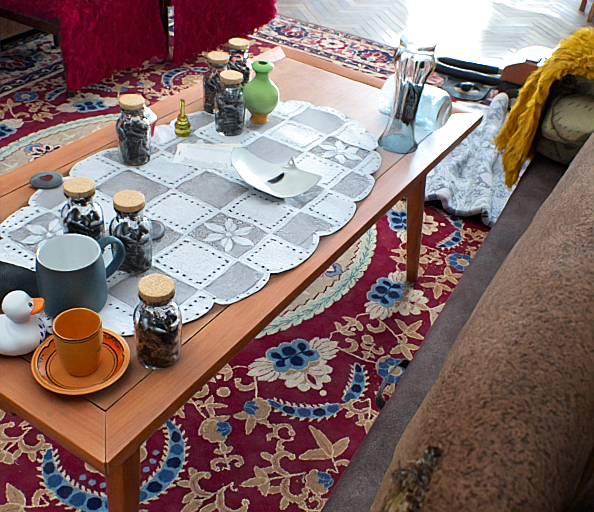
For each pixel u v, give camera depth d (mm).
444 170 2332
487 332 423
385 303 1869
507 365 384
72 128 2456
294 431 1504
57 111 2545
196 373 934
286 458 1447
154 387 908
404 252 2060
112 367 917
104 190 1259
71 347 856
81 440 832
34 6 2409
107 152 1358
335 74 1777
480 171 2323
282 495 1377
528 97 1907
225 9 3061
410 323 1815
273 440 1480
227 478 1396
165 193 1264
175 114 1519
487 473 348
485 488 344
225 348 975
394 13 3817
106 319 994
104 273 978
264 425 1509
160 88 2779
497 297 464
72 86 2494
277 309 1064
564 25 3936
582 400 371
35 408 863
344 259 2005
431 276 1981
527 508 338
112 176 1293
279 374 1630
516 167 1751
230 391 1575
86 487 1350
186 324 1007
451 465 360
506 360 387
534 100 1652
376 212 1287
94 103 2623
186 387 913
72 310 892
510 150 1848
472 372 401
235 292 1068
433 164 1477
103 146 1383
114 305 1020
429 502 360
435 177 2313
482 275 1384
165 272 1089
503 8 4080
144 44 2765
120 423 857
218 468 1412
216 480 1390
